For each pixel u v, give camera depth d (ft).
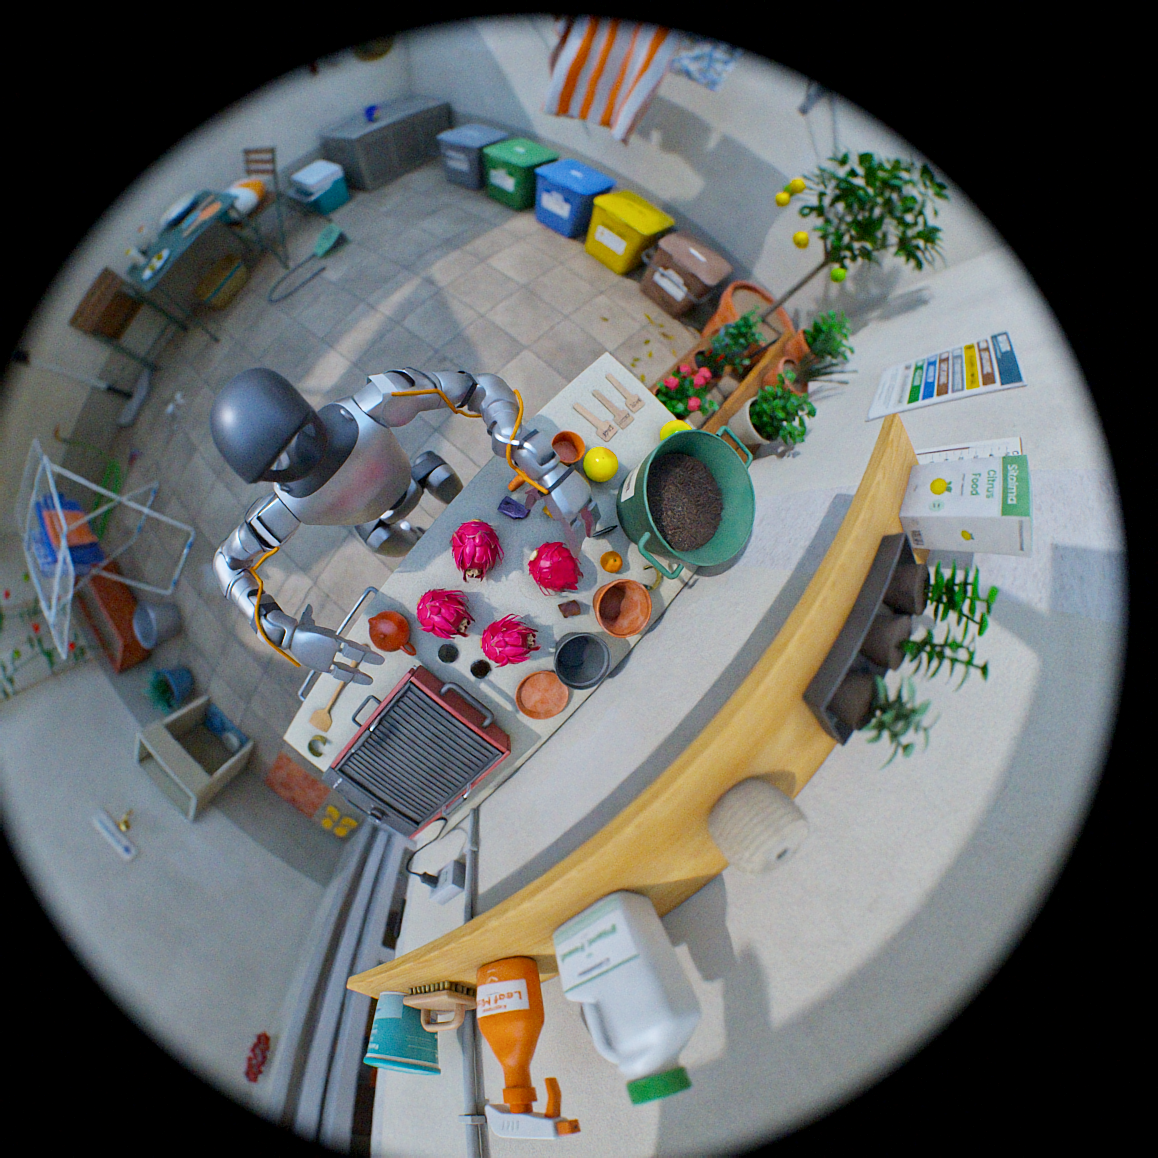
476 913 1.559
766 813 0.609
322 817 5.344
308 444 1.084
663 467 1.966
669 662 2.120
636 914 0.680
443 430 4.665
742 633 1.710
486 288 4.285
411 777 2.176
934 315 0.989
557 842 1.653
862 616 0.687
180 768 2.968
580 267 4.399
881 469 0.705
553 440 2.088
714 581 2.303
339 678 1.750
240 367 3.752
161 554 4.005
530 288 4.387
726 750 0.738
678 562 2.523
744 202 2.236
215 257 2.425
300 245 3.320
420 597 2.144
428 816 2.244
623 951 0.563
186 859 2.358
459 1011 0.683
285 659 4.806
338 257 3.621
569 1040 0.559
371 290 3.954
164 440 3.605
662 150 1.977
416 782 2.203
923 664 0.684
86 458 2.519
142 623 3.567
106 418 2.595
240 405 0.646
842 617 0.745
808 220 1.814
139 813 2.111
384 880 4.277
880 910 0.339
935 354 0.970
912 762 0.551
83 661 2.302
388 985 0.788
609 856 0.745
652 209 3.069
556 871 0.782
